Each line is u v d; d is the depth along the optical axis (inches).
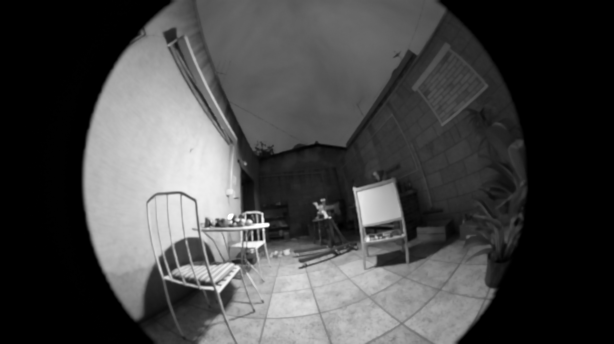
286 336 14.06
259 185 190.44
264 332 14.78
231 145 89.40
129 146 11.08
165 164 27.78
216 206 63.75
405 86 54.80
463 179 30.81
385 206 48.27
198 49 27.77
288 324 18.55
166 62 14.03
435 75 29.91
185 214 36.57
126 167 10.64
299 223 180.10
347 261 57.72
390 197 48.11
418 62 35.64
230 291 32.78
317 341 12.15
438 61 22.48
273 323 18.65
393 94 68.06
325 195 195.16
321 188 199.79
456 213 34.38
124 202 9.32
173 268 21.05
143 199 16.84
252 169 158.64
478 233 9.76
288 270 57.19
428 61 28.74
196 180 47.51
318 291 34.58
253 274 51.95
